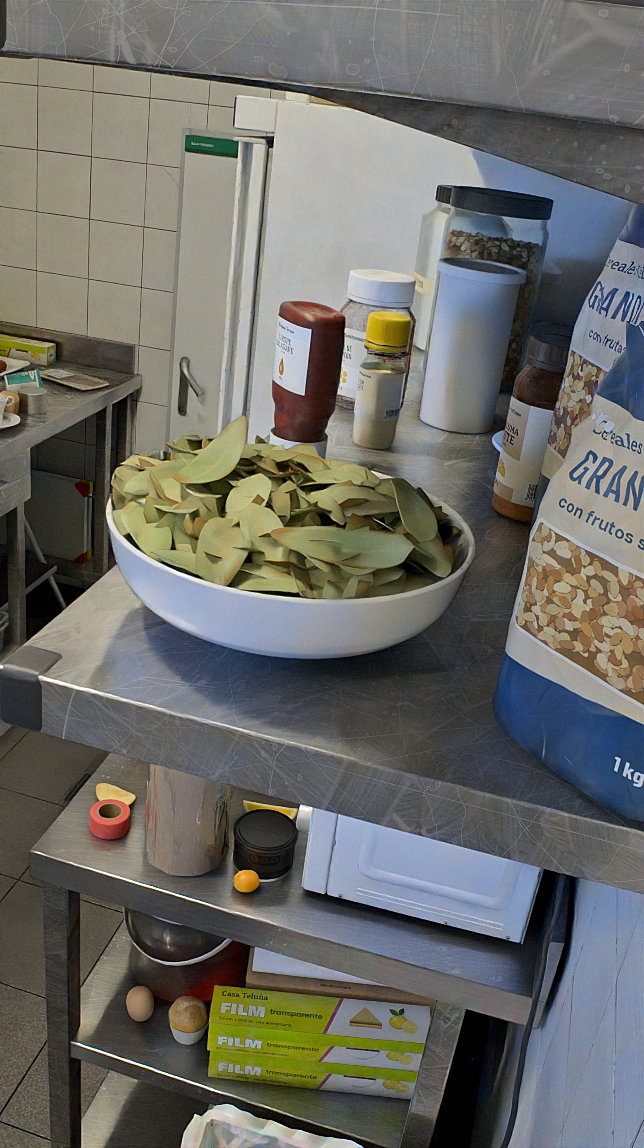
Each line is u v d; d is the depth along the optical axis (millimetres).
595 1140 755
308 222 1637
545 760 478
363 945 1248
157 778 1274
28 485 2902
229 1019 1417
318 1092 1470
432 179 1559
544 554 456
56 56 354
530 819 456
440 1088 1319
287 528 513
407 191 1576
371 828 1237
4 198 3370
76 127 3208
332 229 1631
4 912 2375
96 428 3379
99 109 3165
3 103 3240
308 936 1256
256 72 338
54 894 1369
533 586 466
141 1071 1480
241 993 1462
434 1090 1324
